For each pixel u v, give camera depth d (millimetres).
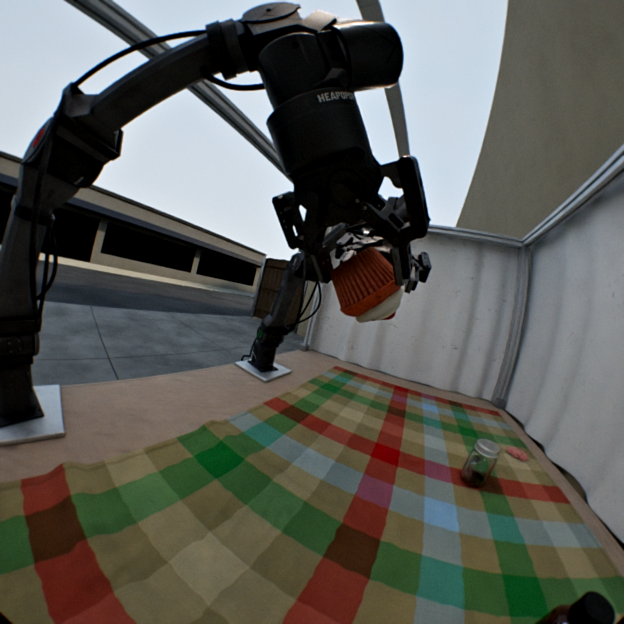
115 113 120
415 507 215
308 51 89
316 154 120
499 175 1127
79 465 128
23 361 137
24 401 126
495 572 81
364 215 148
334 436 403
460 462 322
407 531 172
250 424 382
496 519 161
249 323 5003
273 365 749
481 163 1612
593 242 292
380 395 680
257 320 5717
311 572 115
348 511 209
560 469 238
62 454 128
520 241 688
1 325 104
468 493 231
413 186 120
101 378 1086
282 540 152
